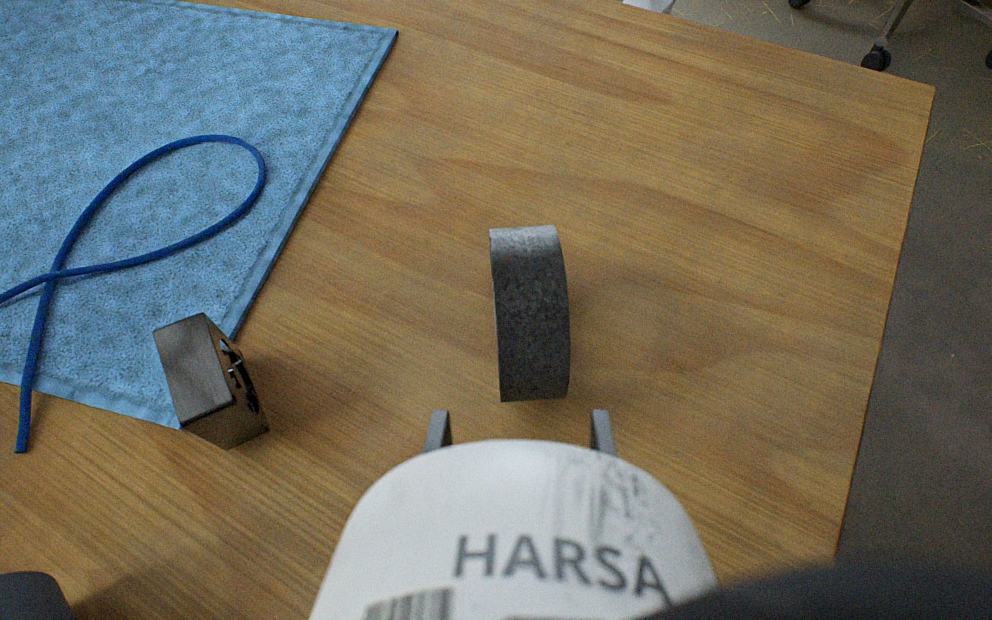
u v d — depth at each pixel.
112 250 0.278
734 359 0.239
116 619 0.197
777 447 0.219
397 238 0.280
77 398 0.237
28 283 0.260
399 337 0.251
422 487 0.092
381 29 0.364
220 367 0.196
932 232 1.296
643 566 0.077
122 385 0.239
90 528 0.213
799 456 0.217
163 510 0.216
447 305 0.258
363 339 0.251
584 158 0.303
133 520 0.214
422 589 0.073
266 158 0.307
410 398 0.235
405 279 0.267
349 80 0.338
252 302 0.262
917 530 0.972
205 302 0.260
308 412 0.234
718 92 0.326
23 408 0.233
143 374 0.242
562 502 0.085
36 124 0.329
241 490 0.218
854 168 0.292
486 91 0.334
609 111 0.321
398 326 0.254
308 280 0.269
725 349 0.241
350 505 0.214
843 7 1.750
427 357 0.245
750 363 0.238
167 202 0.293
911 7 1.737
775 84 0.327
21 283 0.269
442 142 0.313
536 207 0.286
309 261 0.274
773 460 0.216
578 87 0.333
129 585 0.202
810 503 0.208
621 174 0.296
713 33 0.354
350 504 0.214
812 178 0.289
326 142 0.311
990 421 1.065
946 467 1.025
